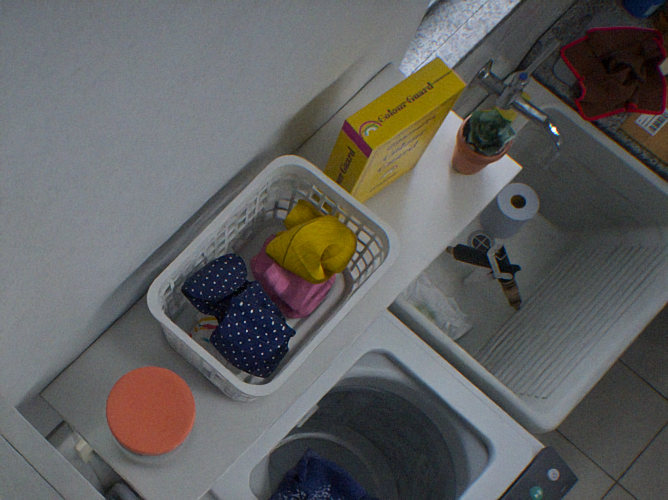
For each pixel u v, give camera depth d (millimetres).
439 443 1525
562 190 1777
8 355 628
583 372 1495
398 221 810
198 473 749
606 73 1625
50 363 727
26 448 410
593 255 1743
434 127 738
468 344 1798
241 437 757
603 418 2360
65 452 1044
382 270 690
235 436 757
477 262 1744
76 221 537
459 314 1800
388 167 755
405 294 1816
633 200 1650
